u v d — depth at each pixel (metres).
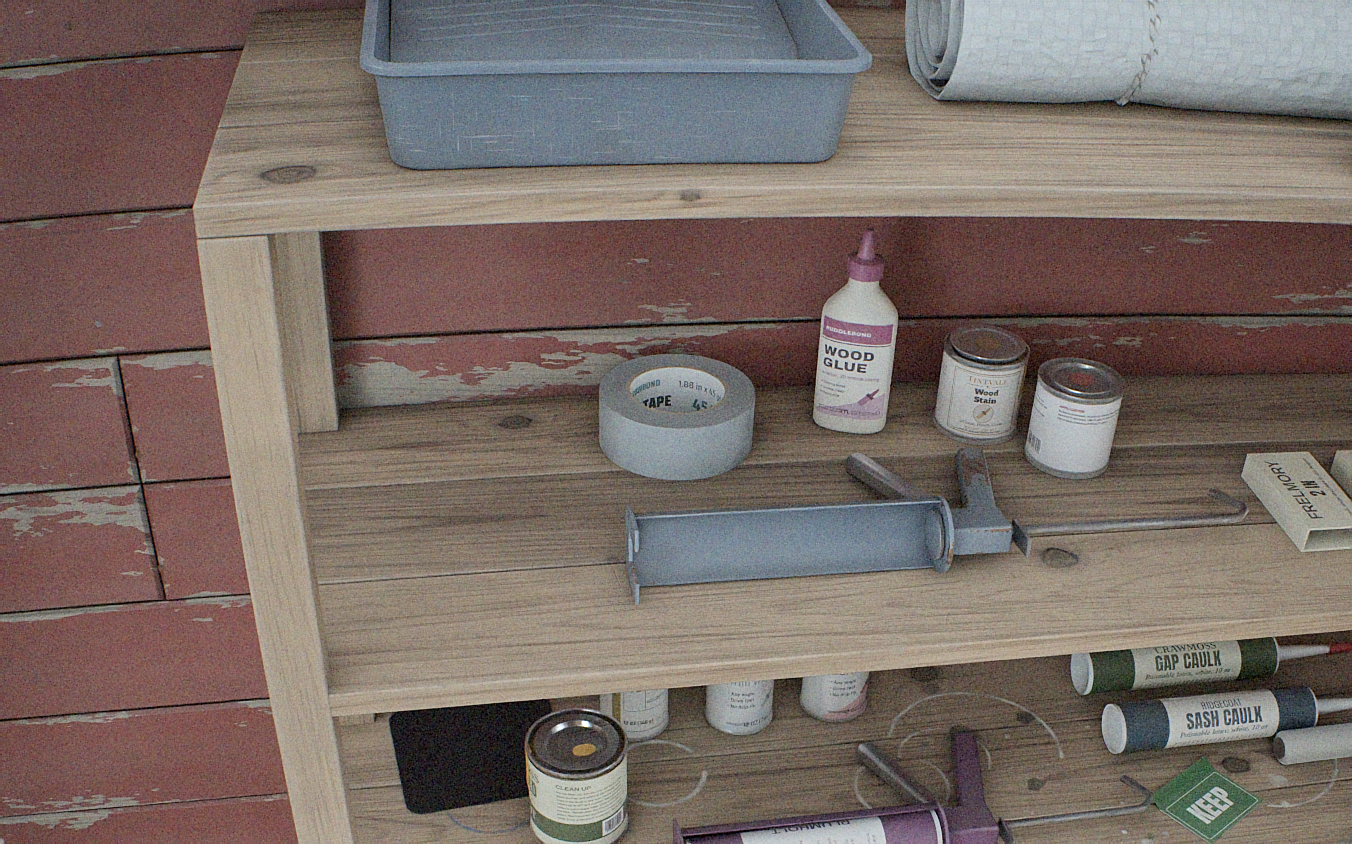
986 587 1.145
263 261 0.780
